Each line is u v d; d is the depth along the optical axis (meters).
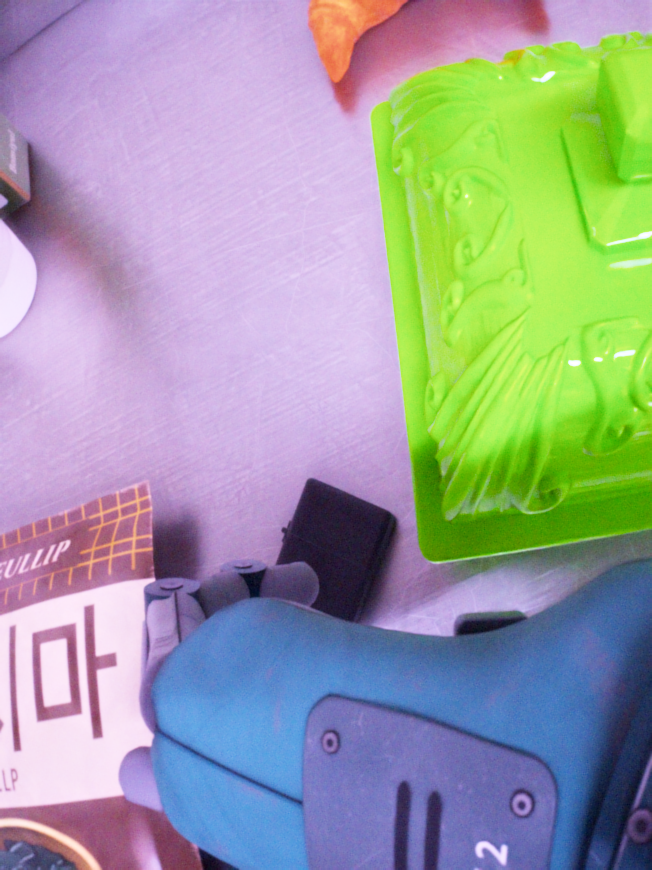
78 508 0.275
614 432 0.164
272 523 0.273
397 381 0.272
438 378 0.191
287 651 0.107
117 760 0.224
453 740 0.085
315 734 0.095
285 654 0.107
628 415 0.161
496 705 0.086
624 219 0.156
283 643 0.109
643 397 0.157
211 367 0.298
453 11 0.311
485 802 0.079
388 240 0.230
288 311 0.294
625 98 0.132
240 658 0.111
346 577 0.246
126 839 0.215
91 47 0.384
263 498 0.277
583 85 0.176
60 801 0.222
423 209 0.204
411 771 0.087
